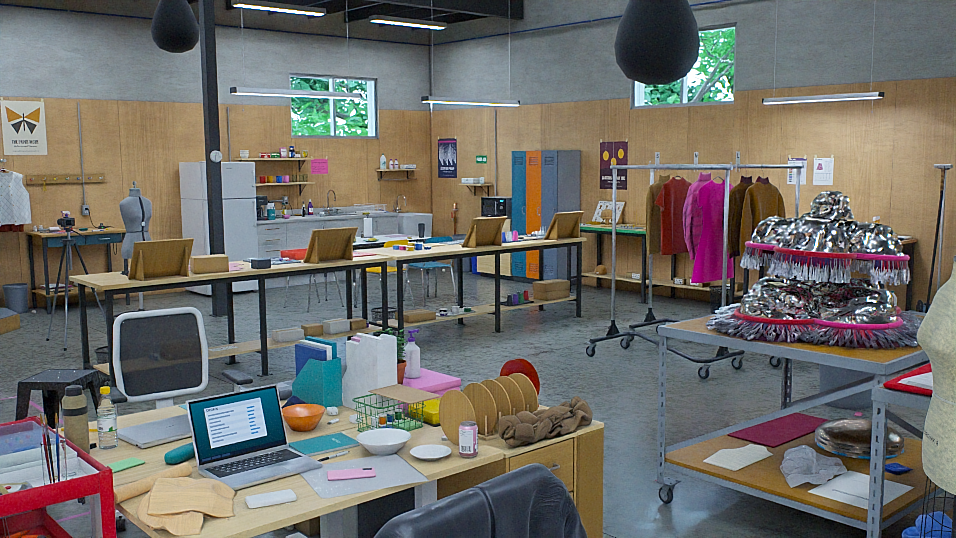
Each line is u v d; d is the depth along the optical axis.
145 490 2.730
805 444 4.646
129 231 9.280
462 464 2.977
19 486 2.602
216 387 6.859
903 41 8.730
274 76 12.376
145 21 11.143
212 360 7.770
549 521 2.130
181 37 7.218
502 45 12.889
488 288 11.849
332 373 3.637
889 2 8.796
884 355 3.725
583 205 11.992
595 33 11.590
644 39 3.846
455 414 3.159
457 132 13.778
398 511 3.676
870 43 8.970
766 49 9.819
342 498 2.686
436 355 7.903
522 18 12.501
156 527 2.433
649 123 11.065
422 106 14.117
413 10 12.785
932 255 8.695
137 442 3.166
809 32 9.435
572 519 2.165
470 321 9.507
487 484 2.023
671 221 8.095
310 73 12.744
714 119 10.372
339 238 7.600
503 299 10.939
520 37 12.605
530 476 2.104
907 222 8.844
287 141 12.585
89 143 10.819
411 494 3.597
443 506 1.908
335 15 12.930
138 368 4.414
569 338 8.594
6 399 6.559
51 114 10.506
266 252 11.855
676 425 5.819
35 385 4.551
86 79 10.742
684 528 4.219
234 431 3.001
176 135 11.521
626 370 7.307
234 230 11.343
